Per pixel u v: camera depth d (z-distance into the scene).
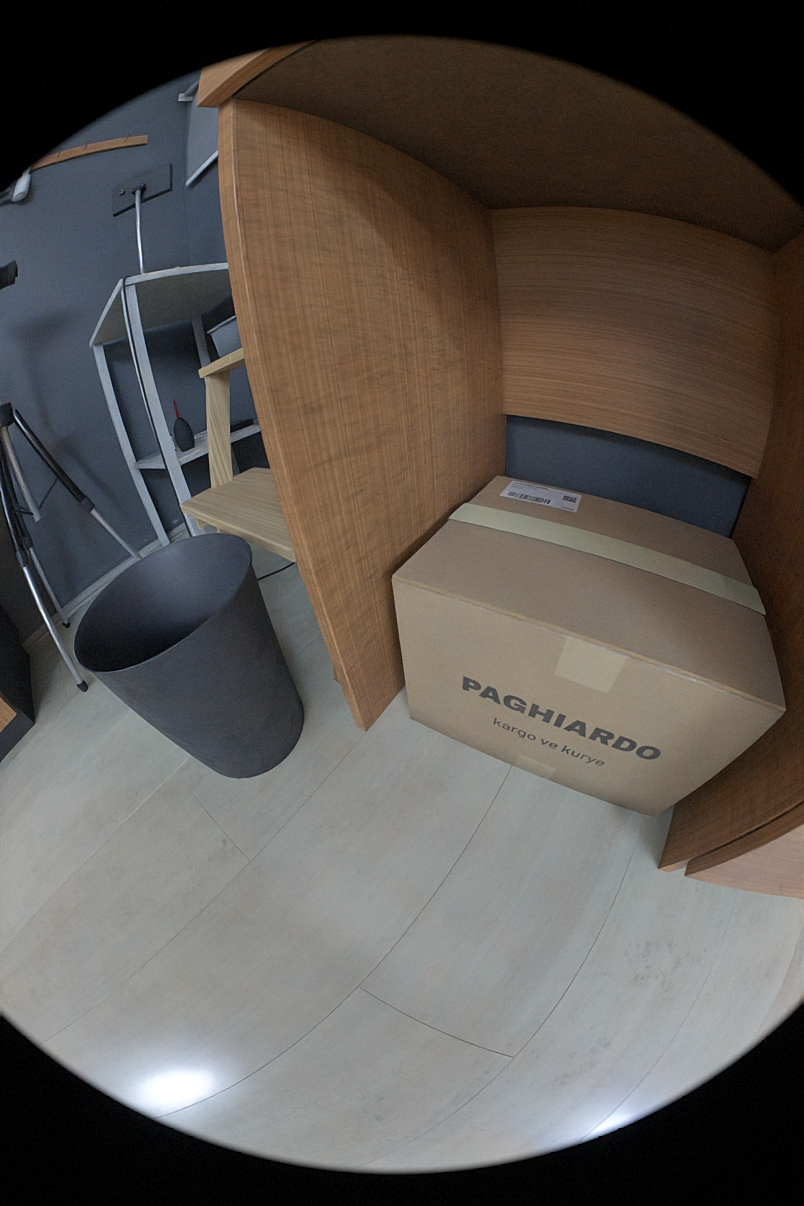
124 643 0.339
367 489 0.294
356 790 0.384
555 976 0.178
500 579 0.279
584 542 0.309
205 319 0.753
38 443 0.404
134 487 0.851
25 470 0.520
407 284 0.228
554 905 0.244
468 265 0.281
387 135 0.094
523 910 0.248
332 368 0.212
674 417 0.327
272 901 0.274
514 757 0.370
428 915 0.260
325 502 0.258
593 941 0.198
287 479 0.221
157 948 0.197
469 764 0.396
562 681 0.257
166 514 0.981
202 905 0.259
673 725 0.209
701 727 0.191
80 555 0.759
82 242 0.270
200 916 0.247
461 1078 0.090
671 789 0.246
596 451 0.476
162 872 0.284
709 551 0.283
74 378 0.536
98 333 0.449
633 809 0.301
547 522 0.345
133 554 0.709
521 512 0.369
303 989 0.191
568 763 0.318
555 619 0.237
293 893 0.283
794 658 0.159
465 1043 0.131
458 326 0.314
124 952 0.176
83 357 0.526
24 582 0.608
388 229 0.179
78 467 0.667
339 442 0.247
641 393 0.339
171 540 1.012
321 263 0.159
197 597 0.423
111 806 0.346
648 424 0.359
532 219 0.243
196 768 0.410
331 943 0.238
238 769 0.372
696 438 0.321
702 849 0.181
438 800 0.364
